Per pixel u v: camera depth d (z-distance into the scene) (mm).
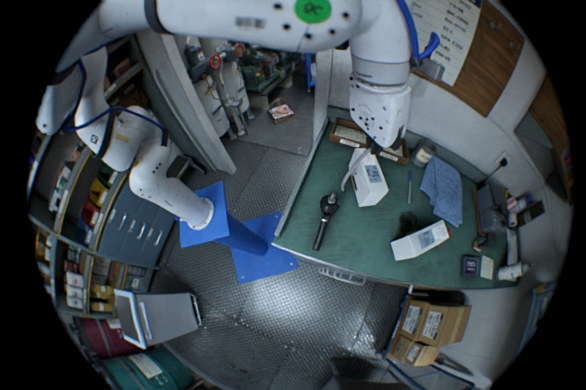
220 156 1336
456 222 373
